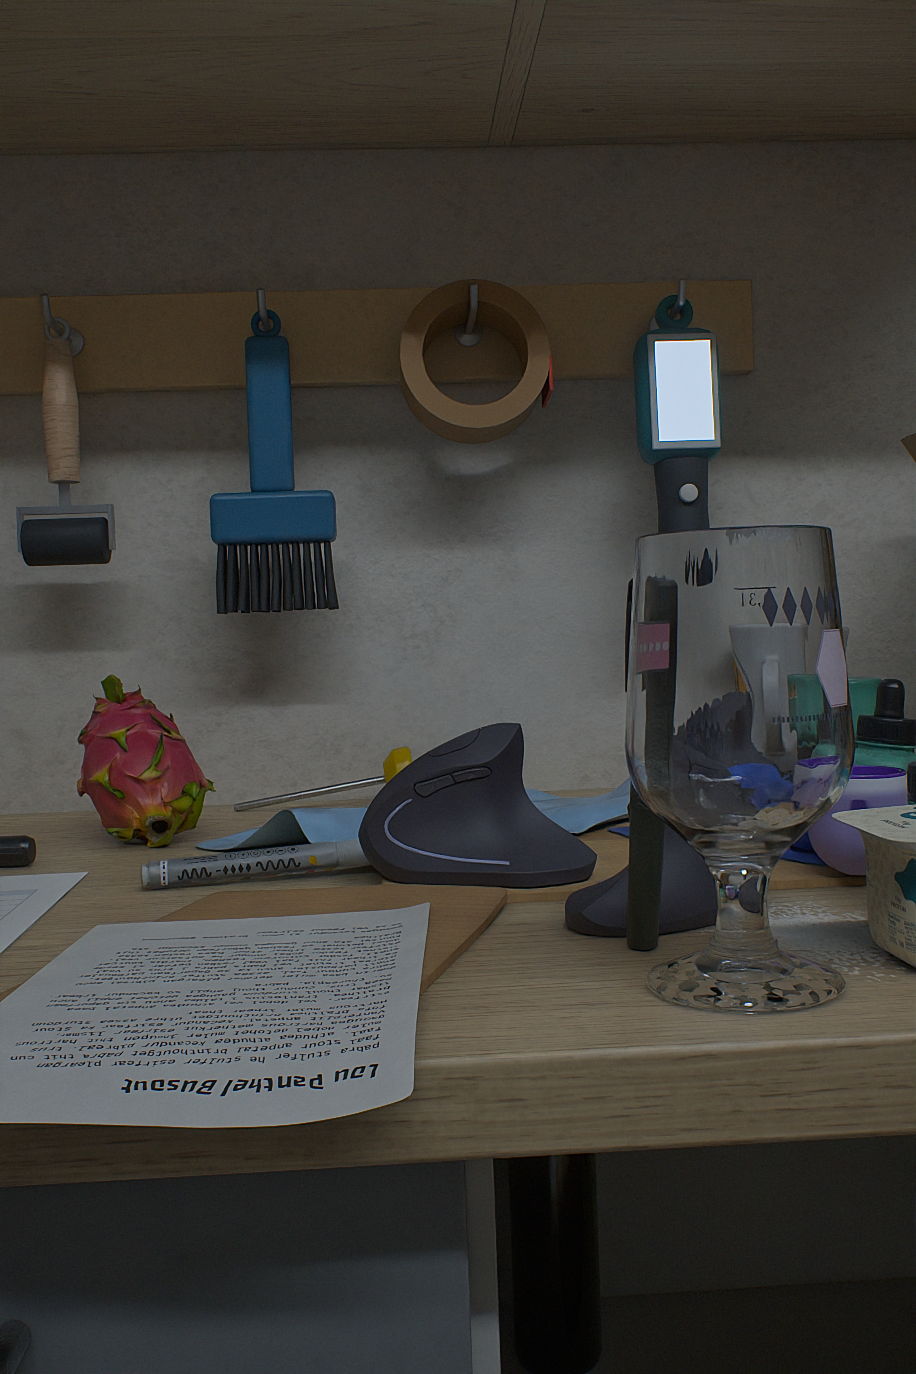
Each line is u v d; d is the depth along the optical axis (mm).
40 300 960
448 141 977
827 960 476
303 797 956
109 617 992
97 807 820
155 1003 439
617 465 1007
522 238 996
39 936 567
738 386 1010
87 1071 382
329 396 994
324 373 973
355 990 444
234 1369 409
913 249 1012
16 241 977
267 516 922
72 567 989
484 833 630
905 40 833
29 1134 378
